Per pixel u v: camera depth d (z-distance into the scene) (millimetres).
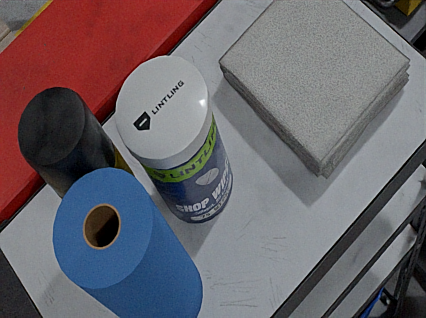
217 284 952
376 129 982
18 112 1104
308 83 960
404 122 977
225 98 1054
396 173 958
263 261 949
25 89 1117
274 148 1006
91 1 1152
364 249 1238
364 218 959
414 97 987
